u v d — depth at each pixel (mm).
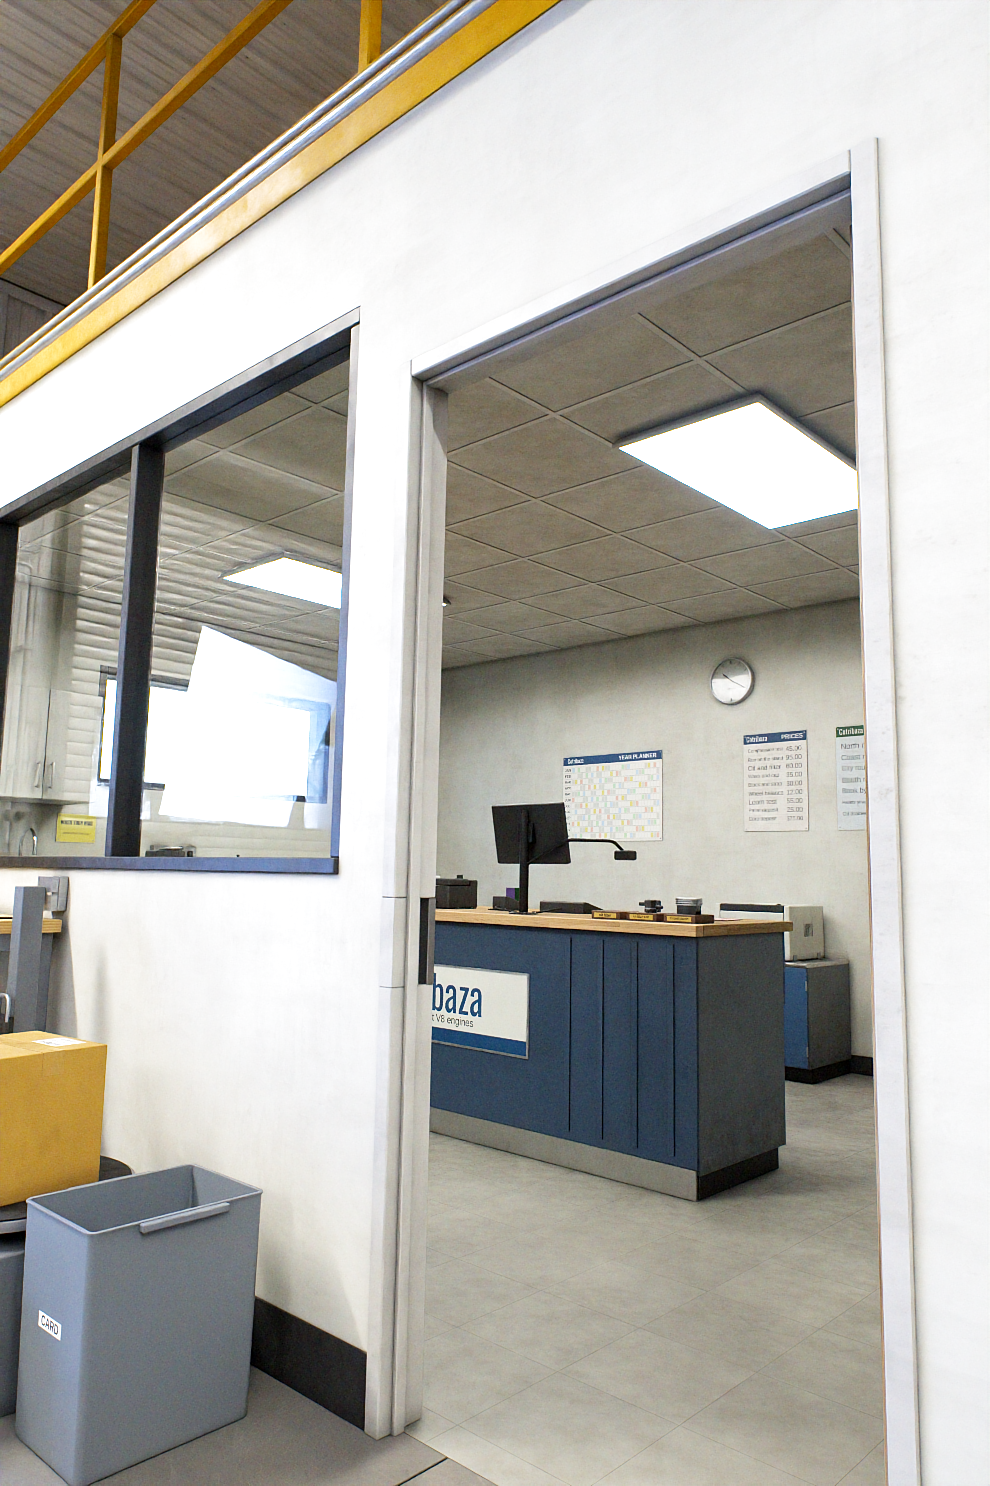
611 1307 2528
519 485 4361
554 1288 2638
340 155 2470
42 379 3596
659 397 3538
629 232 1824
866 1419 2025
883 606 1423
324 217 2495
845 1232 3102
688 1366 2230
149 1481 1774
